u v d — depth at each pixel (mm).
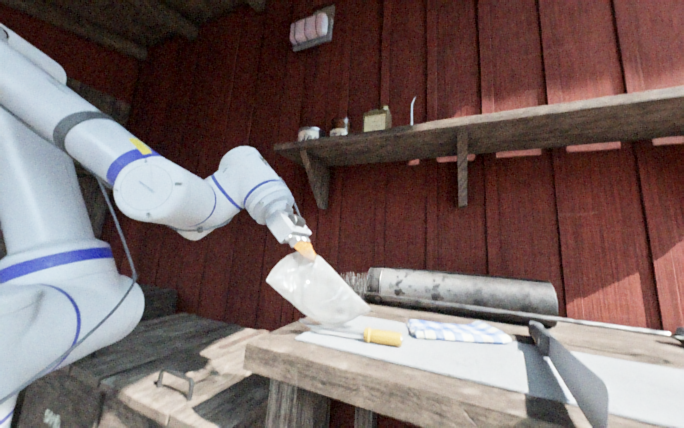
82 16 1676
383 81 1102
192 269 1366
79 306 440
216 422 486
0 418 331
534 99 862
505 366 392
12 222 466
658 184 695
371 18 1202
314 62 1284
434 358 407
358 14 1238
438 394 315
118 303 513
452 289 703
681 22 746
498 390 329
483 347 467
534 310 622
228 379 640
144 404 531
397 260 944
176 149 1615
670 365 444
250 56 1507
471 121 690
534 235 791
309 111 1237
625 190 726
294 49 1262
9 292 344
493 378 351
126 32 1848
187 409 518
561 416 282
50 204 496
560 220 766
